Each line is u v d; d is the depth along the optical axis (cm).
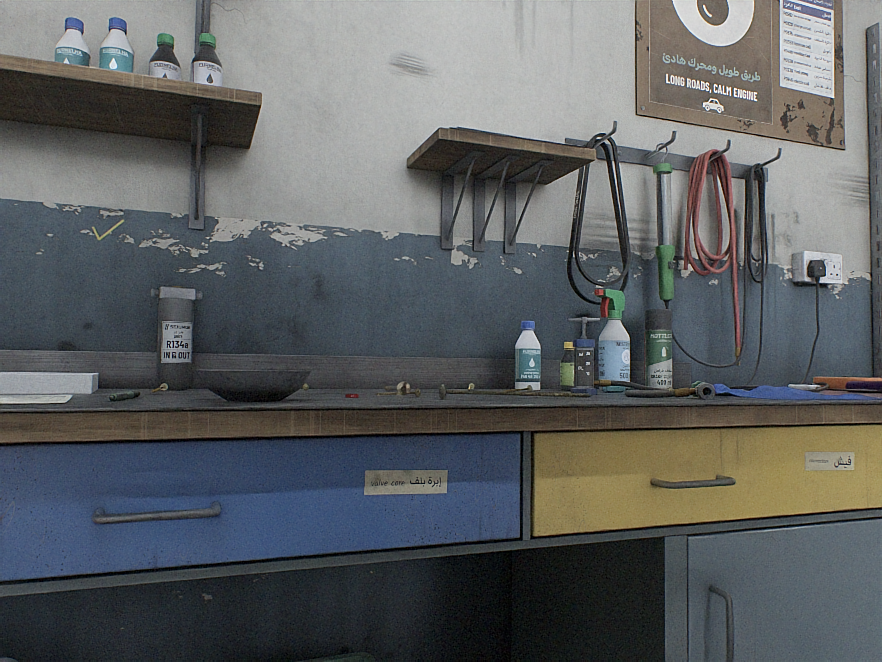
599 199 171.1
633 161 174.2
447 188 155.7
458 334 156.0
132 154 133.5
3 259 125.0
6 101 116.6
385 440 85.6
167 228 135.1
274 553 80.3
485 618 155.3
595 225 170.3
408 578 149.3
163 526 76.2
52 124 127.6
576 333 167.0
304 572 141.5
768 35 192.5
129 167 133.2
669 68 179.7
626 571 114.8
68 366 126.5
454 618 152.7
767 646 105.8
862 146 204.8
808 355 193.5
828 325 196.7
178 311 123.0
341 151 148.2
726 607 99.1
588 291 168.7
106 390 119.2
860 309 201.5
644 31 177.4
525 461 92.6
